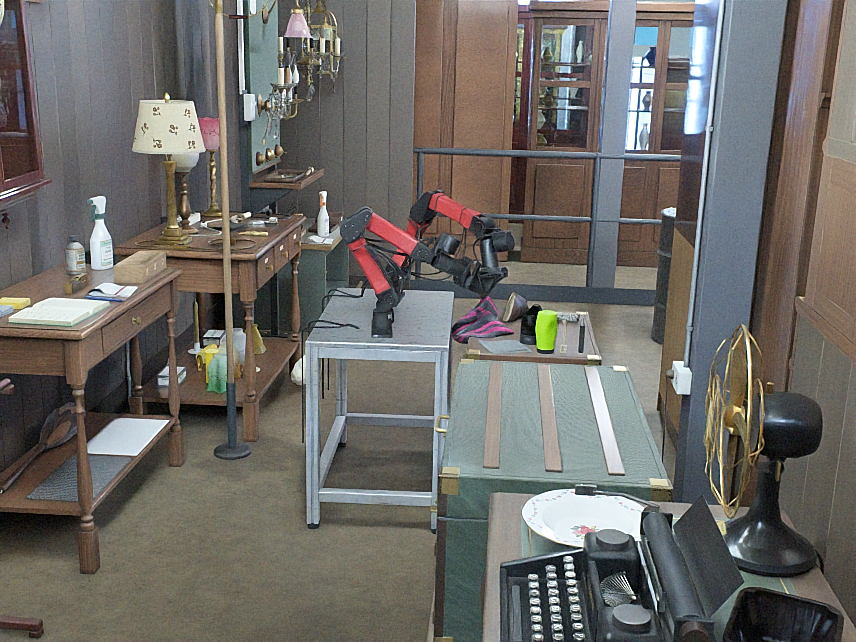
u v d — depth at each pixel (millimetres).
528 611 1503
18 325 2907
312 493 3368
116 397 4367
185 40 5097
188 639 2757
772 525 1686
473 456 2225
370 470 3881
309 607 2925
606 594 1455
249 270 3940
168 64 4860
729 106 2812
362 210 3283
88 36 3939
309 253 5626
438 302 3768
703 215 2977
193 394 4167
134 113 4447
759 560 1653
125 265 3435
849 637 1484
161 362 4925
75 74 3835
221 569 3125
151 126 3833
